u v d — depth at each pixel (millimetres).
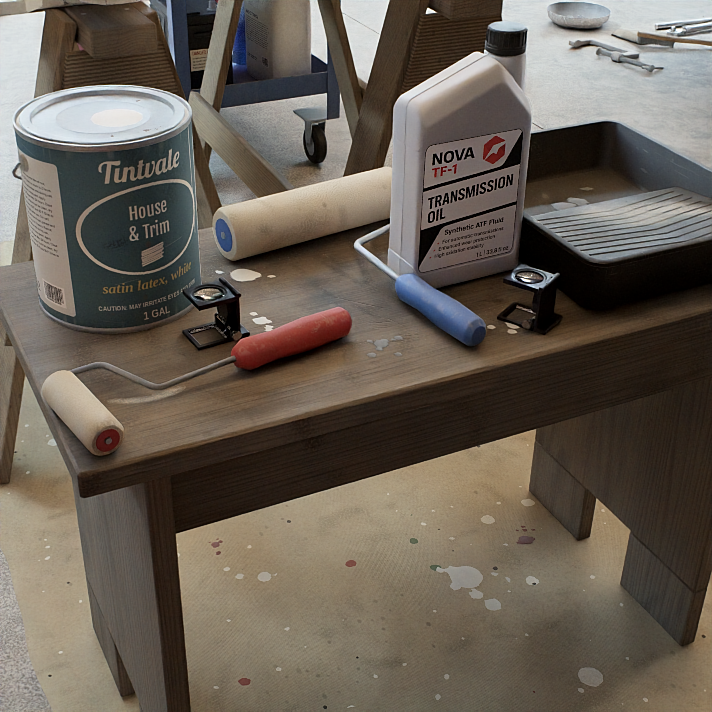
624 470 1545
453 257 1190
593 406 1219
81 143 1016
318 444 1068
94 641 1506
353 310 1163
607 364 1196
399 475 1823
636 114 3292
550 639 1525
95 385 1036
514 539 1696
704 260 1198
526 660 1493
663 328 1161
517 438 1916
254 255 1264
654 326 1153
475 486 1802
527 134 1157
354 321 1144
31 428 1913
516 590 1604
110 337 1108
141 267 1086
